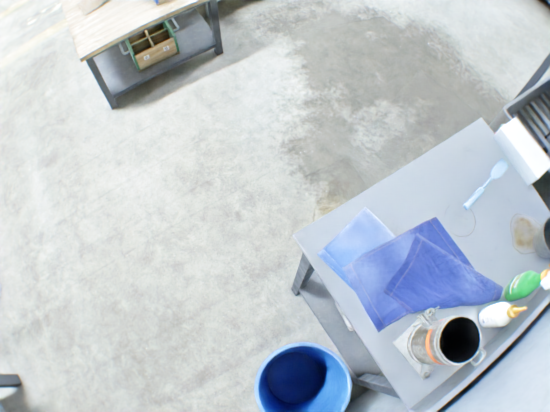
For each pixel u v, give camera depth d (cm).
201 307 168.9
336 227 102.1
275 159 195.5
